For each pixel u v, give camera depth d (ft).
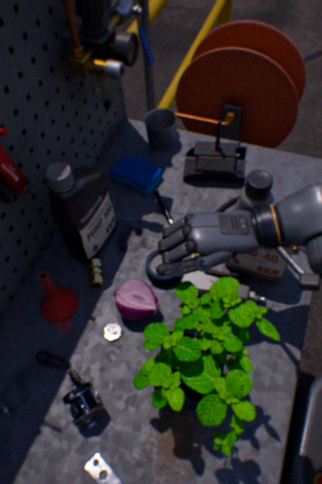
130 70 8.561
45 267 2.561
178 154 3.081
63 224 2.219
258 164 2.986
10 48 1.901
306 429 3.788
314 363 4.938
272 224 1.708
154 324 1.648
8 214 2.129
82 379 2.154
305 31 9.122
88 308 2.387
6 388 2.114
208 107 3.530
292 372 2.127
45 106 2.187
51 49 2.102
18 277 2.391
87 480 1.889
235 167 2.939
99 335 2.289
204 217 1.796
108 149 3.145
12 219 2.176
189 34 9.257
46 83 2.140
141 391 2.106
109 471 1.883
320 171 2.920
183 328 1.789
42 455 1.957
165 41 9.135
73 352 2.240
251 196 1.942
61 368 2.193
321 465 3.612
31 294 2.456
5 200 1.980
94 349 2.244
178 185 2.903
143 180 2.824
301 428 3.815
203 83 3.361
